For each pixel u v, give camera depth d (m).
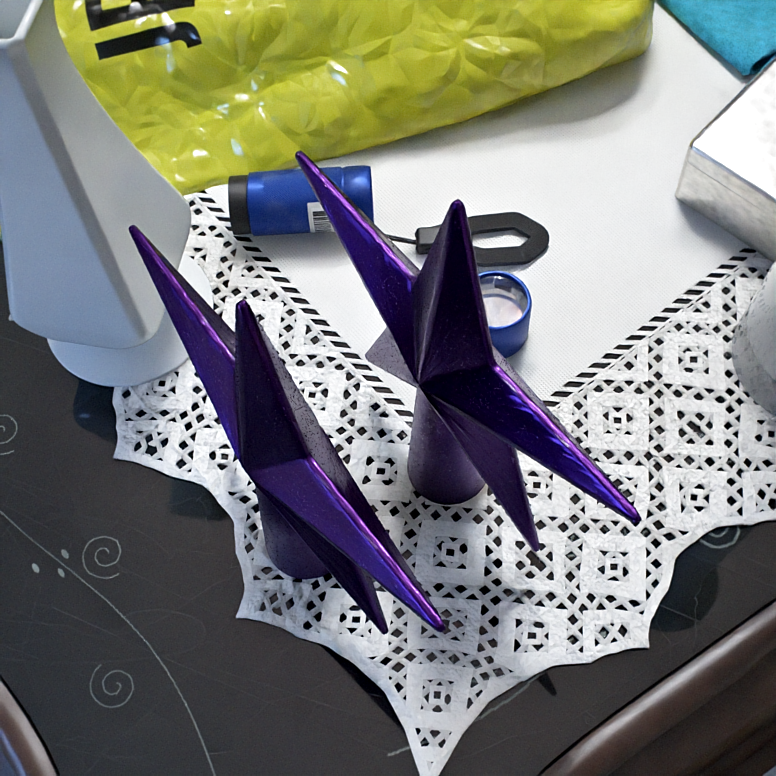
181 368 0.551
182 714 0.478
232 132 0.596
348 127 0.591
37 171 0.427
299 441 0.379
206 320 0.410
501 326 0.523
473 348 0.395
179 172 0.597
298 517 0.422
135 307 0.486
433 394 0.424
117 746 0.473
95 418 0.542
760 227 0.554
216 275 0.576
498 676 0.479
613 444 0.526
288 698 0.480
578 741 0.469
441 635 0.488
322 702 0.479
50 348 0.560
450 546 0.506
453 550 0.507
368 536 0.371
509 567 0.501
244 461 0.409
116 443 0.536
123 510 0.521
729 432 0.526
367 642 0.488
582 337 0.552
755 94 0.562
